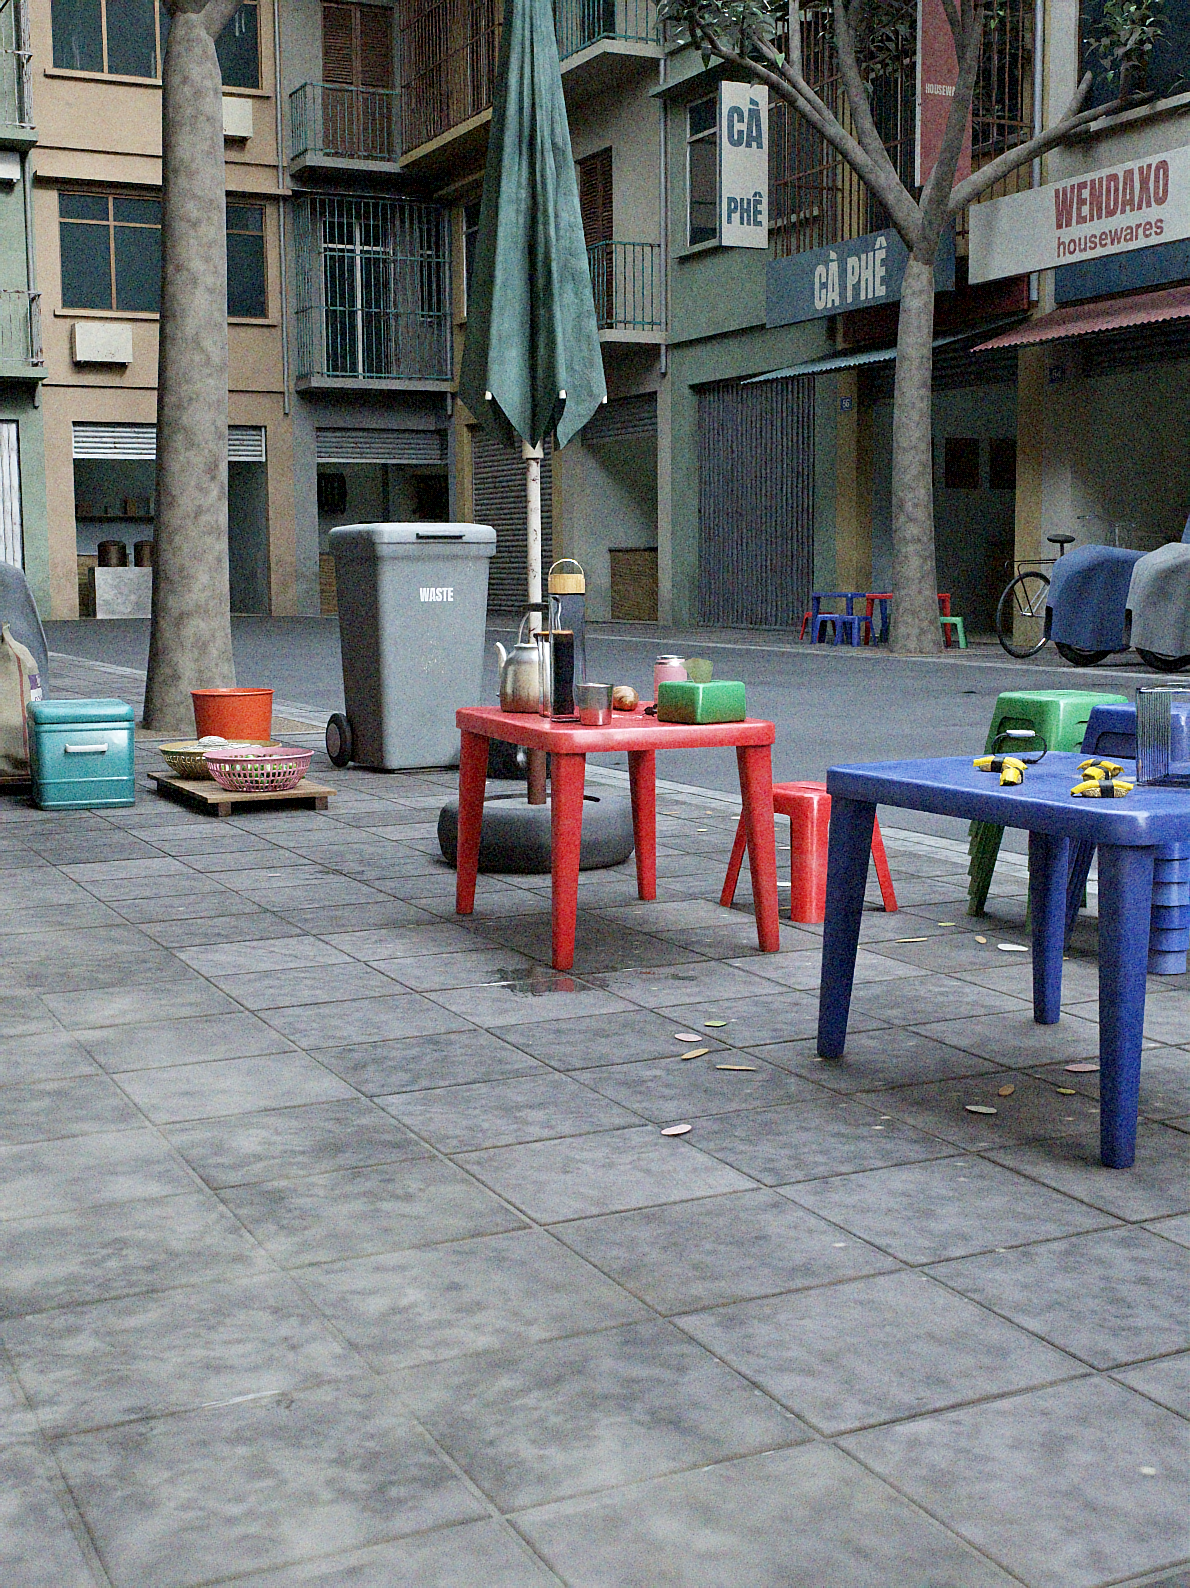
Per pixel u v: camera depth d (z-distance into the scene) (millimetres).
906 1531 1499
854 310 17275
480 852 4691
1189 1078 2800
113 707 5977
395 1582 1430
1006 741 4000
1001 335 15882
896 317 18069
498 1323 1918
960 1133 2544
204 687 8755
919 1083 2788
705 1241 2146
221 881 4610
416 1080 2824
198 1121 2631
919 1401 1733
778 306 18343
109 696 11134
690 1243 2140
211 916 4151
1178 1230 2171
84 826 5596
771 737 3680
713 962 3639
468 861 4130
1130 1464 1609
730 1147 2491
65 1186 2352
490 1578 1435
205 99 8491
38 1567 1457
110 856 5009
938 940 3830
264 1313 1947
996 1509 1536
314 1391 1762
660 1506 1543
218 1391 1764
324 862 4886
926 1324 1907
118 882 4598
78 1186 2351
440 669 6918
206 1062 2939
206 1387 1773
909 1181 2349
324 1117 2638
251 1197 2303
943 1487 1573
